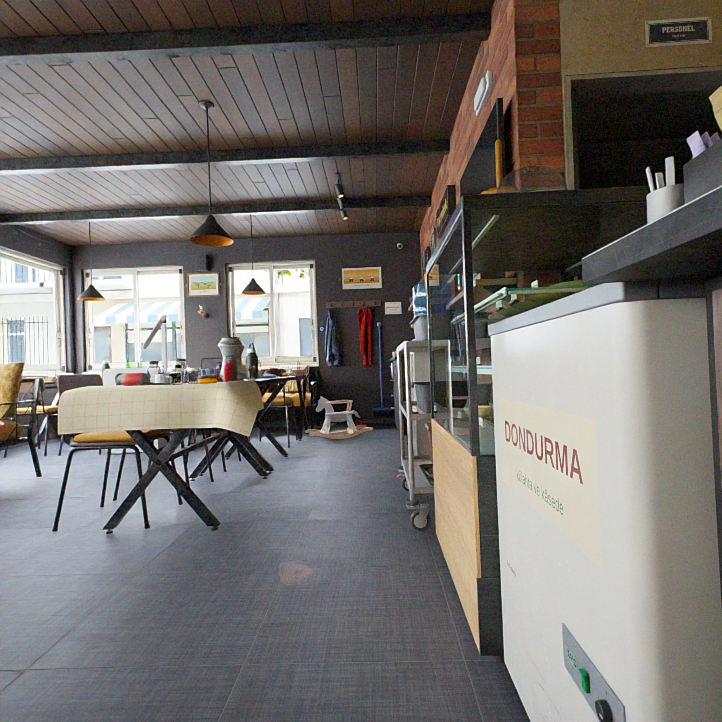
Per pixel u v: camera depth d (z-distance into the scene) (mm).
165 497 3059
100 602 1677
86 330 6797
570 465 722
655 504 552
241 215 5692
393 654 1310
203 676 1248
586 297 648
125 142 3825
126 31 2602
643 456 555
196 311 6697
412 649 1330
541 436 844
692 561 549
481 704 1110
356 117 3558
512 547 1062
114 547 2206
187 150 3993
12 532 2484
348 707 1115
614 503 592
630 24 2146
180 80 3044
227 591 1720
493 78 2539
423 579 1758
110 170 4335
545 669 875
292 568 1896
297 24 2575
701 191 403
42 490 3385
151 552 2125
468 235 1240
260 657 1319
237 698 1160
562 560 771
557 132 2146
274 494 3030
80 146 3871
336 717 1085
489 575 1227
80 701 1174
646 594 555
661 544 550
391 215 5888
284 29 2577
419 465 2715
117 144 3854
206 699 1161
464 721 1060
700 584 548
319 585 1739
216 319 6687
